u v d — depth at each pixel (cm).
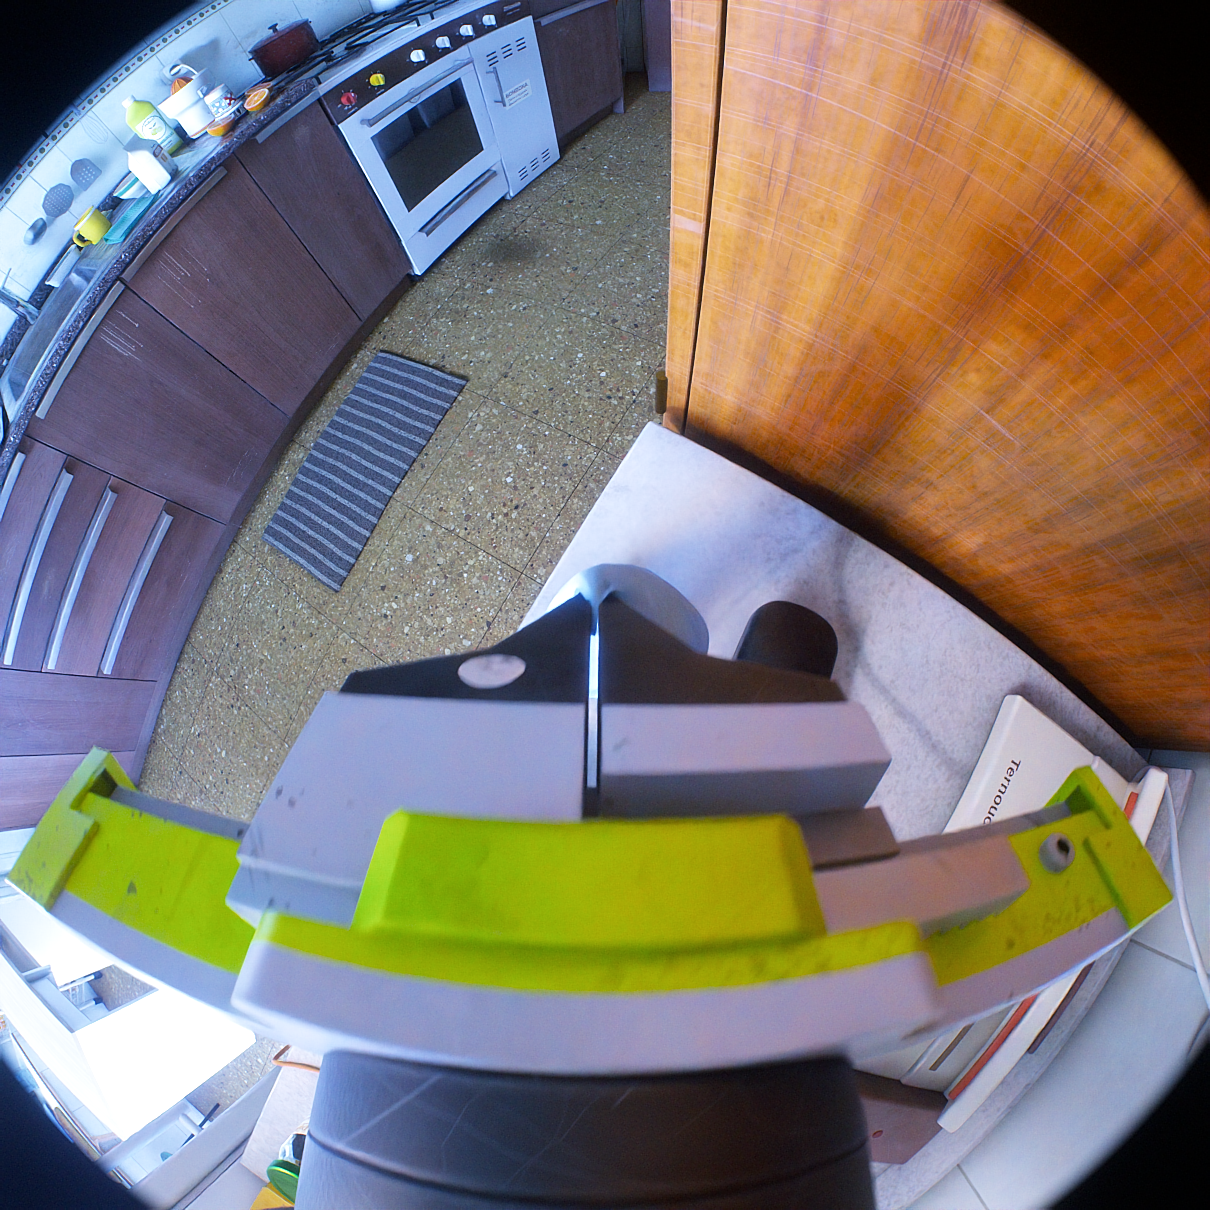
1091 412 12.0
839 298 16.5
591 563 31.3
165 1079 66.4
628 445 127.7
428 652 125.0
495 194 138.9
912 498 25.9
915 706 28.0
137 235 51.6
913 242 11.8
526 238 143.6
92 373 62.3
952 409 17.8
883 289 14.6
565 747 5.7
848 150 9.9
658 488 31.5
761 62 8.1
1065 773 23.9
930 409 18.8
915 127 7.7
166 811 5.7
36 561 65.5
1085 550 18.1
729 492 31.1
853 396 21.6
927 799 27.0
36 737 77.9
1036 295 10.1
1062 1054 17.5
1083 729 26.0
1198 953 8.6
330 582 130.0
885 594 29.2
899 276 13.6
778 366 23.0
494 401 133.7
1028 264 9.3
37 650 73.9
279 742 126.0
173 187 52.8
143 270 59.5
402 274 132.4
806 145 10.5
